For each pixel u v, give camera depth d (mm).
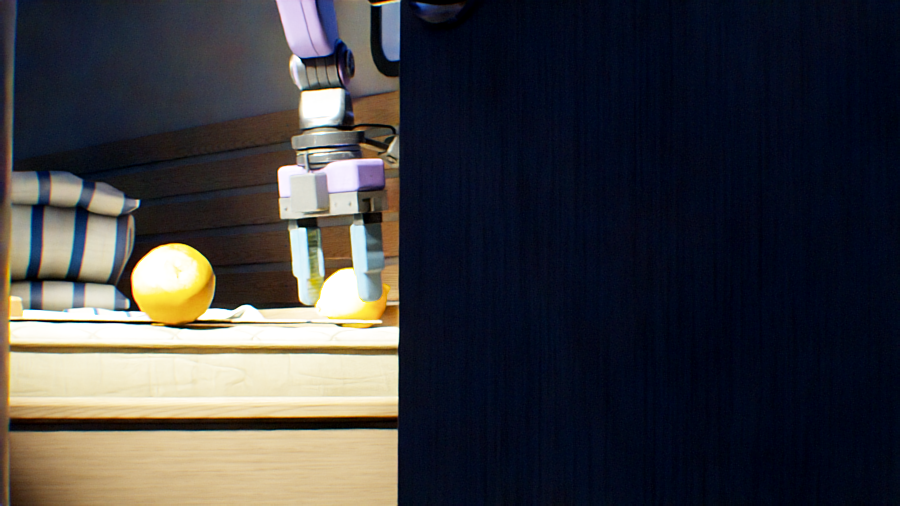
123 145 3042
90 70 3164
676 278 935
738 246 908
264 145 2705
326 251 2565
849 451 855
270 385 1624
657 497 939
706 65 926
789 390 882
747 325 902
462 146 1052
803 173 881
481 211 1039
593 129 980
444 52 1066
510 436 1016
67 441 1512
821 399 868
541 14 1011
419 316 1073
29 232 2169
